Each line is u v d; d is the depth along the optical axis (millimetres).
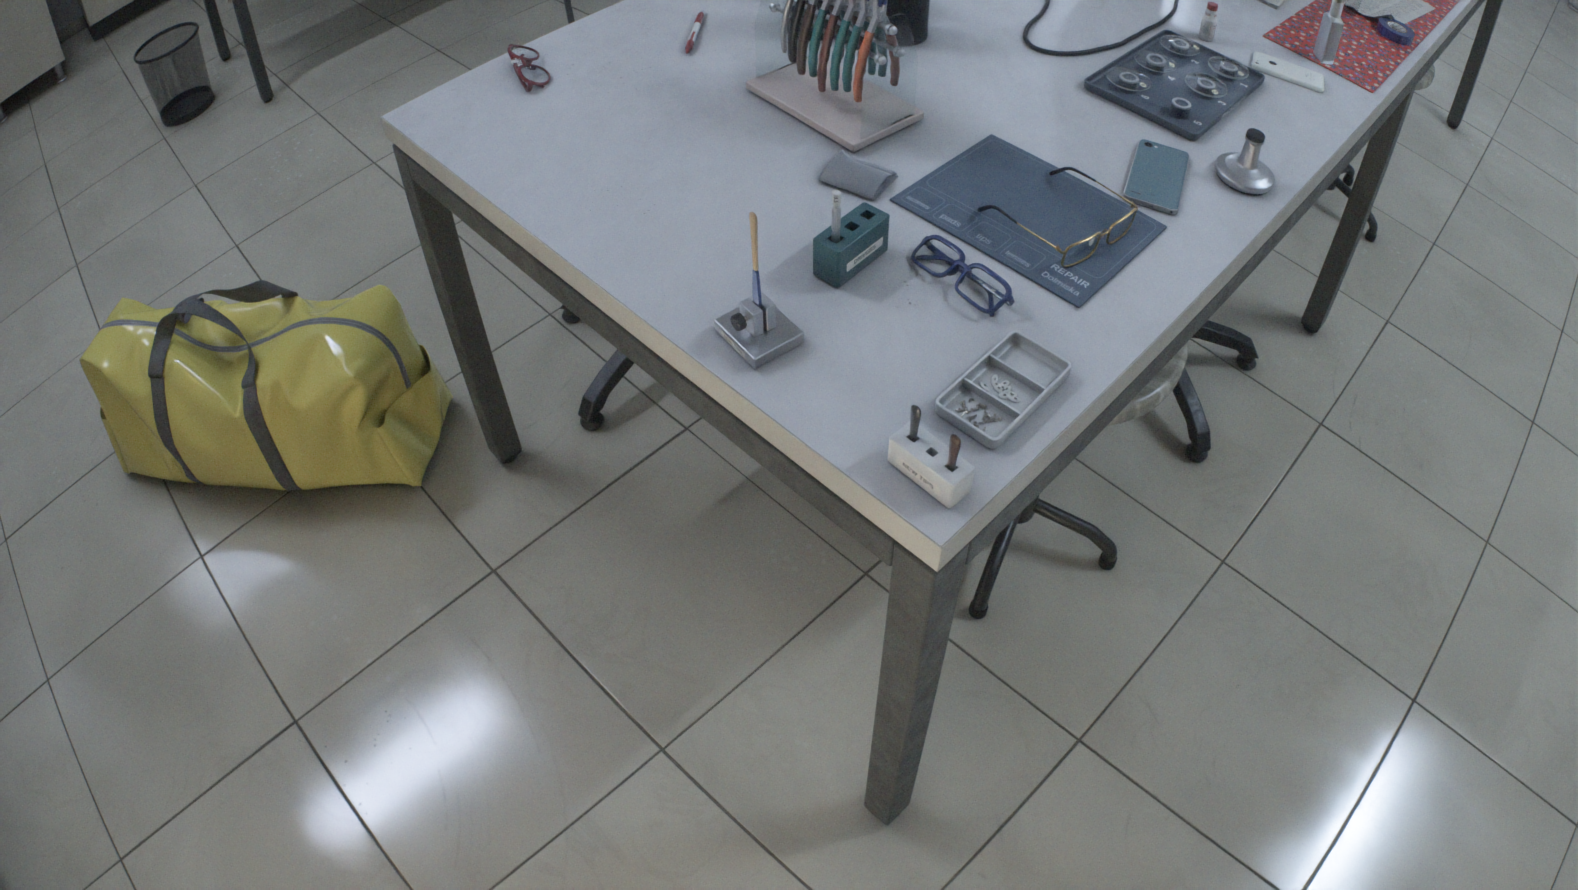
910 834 1420
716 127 1256
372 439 1721
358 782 1434
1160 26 1496
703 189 1167
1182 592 1695
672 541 1762
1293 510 1809
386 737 1491
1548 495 1823
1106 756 1498
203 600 1636
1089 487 1846
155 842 1310
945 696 1573
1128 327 1024
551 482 1842
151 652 1552
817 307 1035
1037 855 1393
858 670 1603
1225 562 1735
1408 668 1572
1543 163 2759
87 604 1606
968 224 1124
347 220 2378
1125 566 1732
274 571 1689
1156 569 1727
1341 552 1743
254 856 1325
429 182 1299
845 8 1163
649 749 1505
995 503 889
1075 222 1132
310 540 1739
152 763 1406
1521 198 2592
